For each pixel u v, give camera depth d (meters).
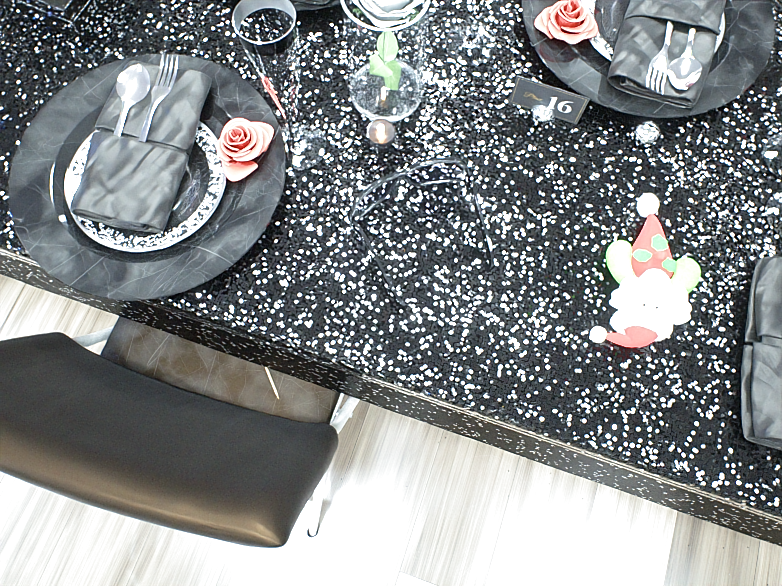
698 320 0.694
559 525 1.324
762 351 0.655
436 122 0.773
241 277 0.709
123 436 0.673
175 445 0.684
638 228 0.729
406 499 1.340
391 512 1.332
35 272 0.809
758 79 0.793
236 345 0.812
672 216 0.734
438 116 0.775
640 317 0.653
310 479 0.689
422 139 0.765
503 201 0.738
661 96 0.756
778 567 1.299
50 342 0.847
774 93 0.786
